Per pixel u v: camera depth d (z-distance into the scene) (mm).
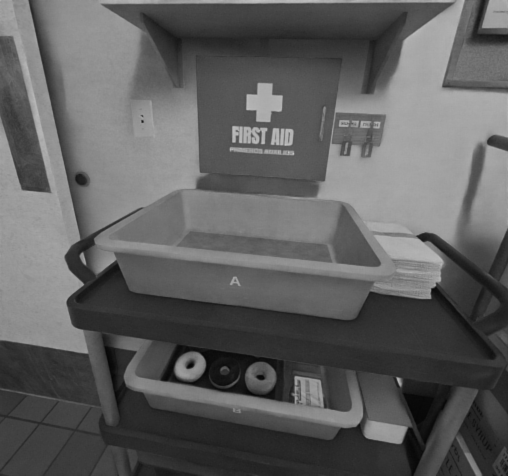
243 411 550
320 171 670
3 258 847
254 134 661
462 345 411
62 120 843
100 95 798
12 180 738
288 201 732
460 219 778
